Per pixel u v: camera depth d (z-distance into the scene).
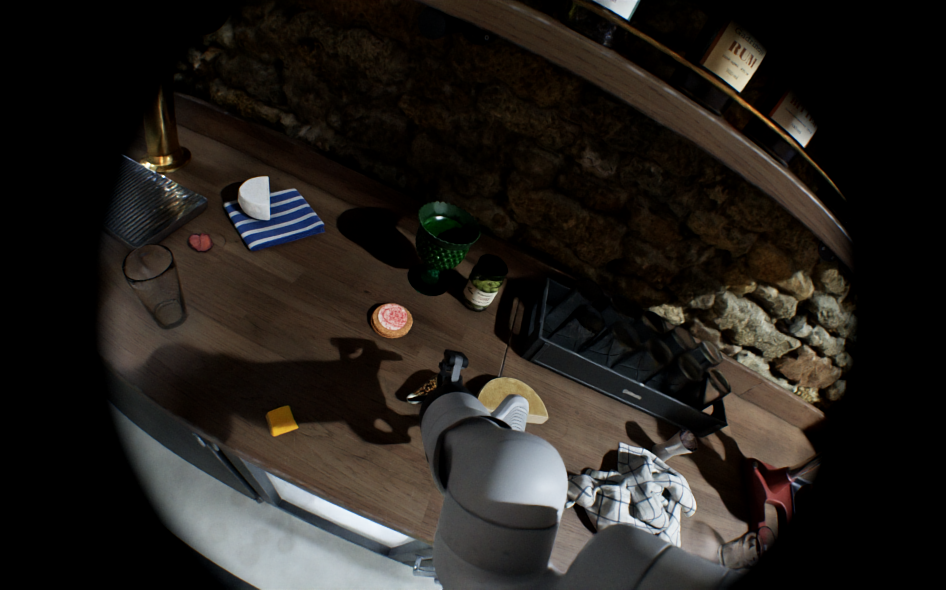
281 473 0.409
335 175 0.748
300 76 0.669
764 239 0.640
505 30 0.327
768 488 0.659
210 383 0.441
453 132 0.684
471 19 0.327
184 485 0.969
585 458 0.584
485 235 0.750
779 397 0.828
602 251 0.735
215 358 0.465
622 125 0.570
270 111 0.730
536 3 0.486
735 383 0.840
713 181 0.602
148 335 0.441
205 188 0.658
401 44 0.591
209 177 0.682
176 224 0.560
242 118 0.712
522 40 0.329
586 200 0.692
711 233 0.650
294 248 0.647
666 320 0.849
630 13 0.349
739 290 0.722
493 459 0.173
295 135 0.746
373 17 0.550
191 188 0.644
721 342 0.839
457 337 0.654
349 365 0.539
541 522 0.164
